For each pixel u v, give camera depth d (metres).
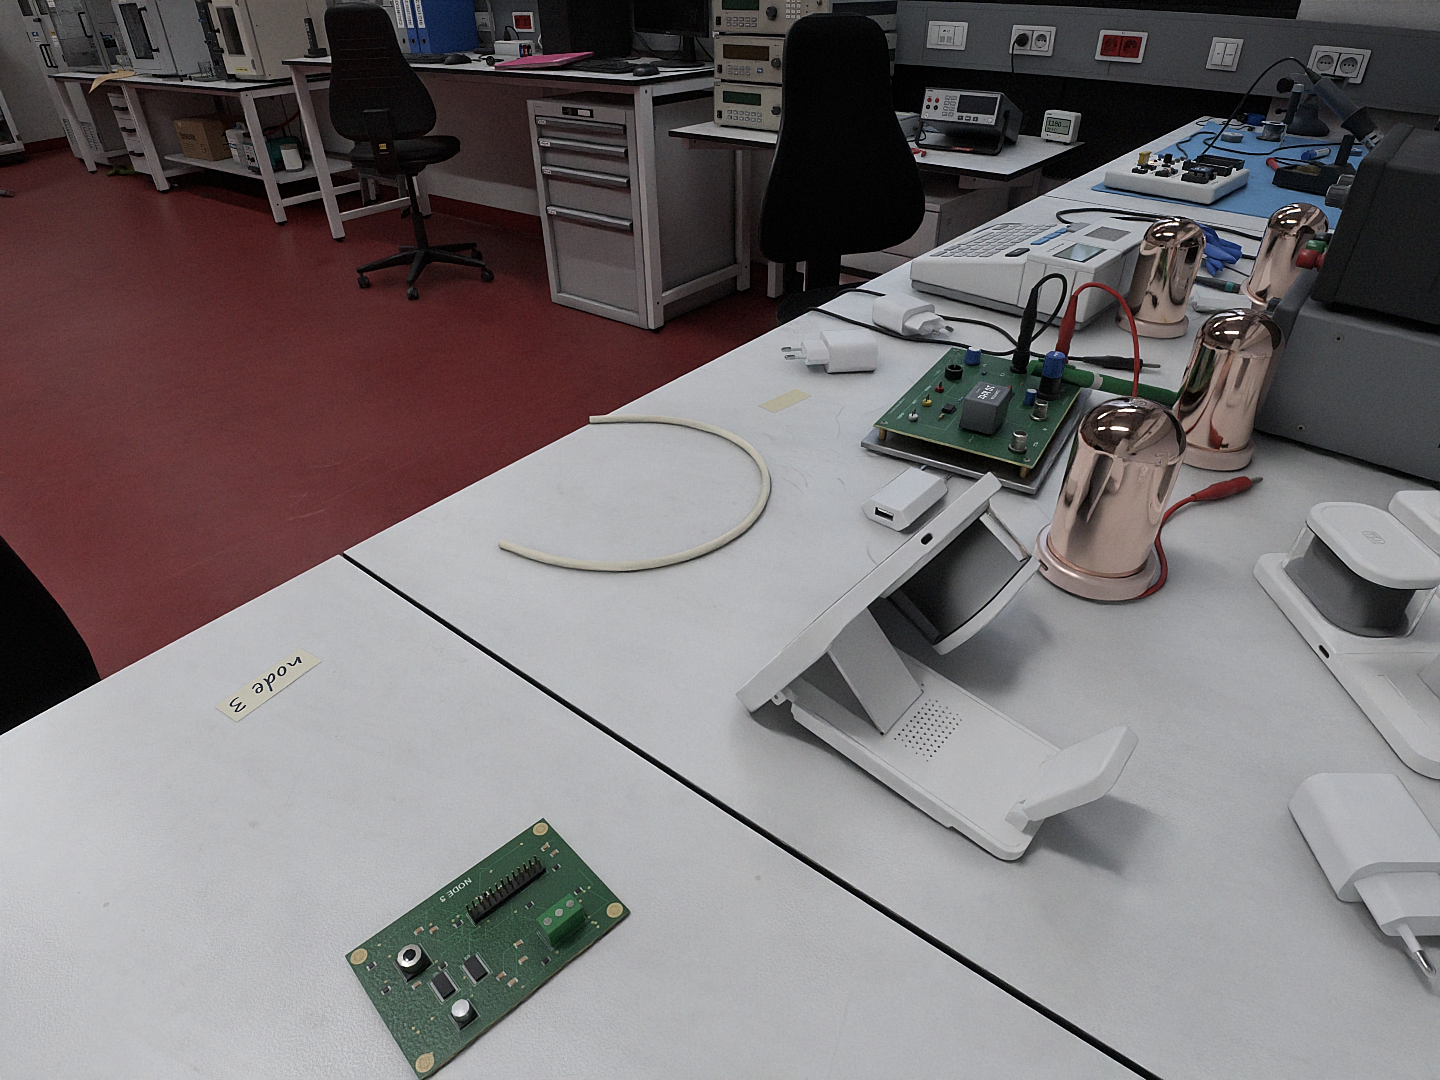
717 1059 0.264
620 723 0.385
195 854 0.327
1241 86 2.198
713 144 2.828
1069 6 2.408
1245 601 0.453
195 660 0.421
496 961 0.289
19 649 0.553
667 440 0.611
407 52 3.786
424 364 2.987
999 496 0.544
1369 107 2.045
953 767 0.347
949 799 0.334
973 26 2.552
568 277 3.403
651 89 2.723
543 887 0.314
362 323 3.349
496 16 3.767
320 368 2.975
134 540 2.082
